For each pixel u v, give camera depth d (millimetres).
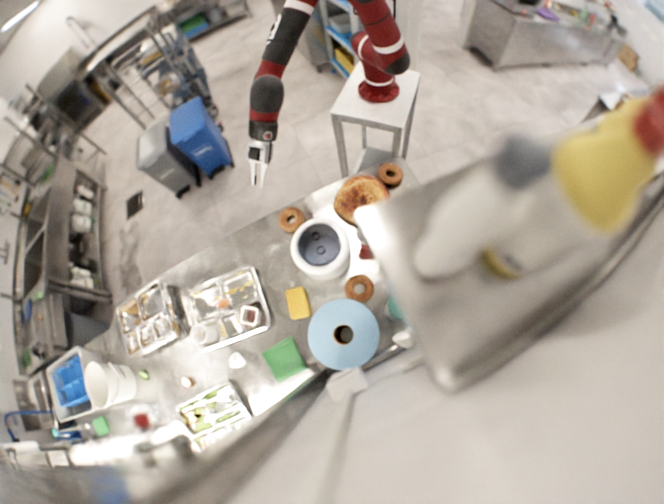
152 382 975
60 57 1702
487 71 2319
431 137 2136
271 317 994
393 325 944
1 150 1064
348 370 522
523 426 126
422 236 329
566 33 1615
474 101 2209
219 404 931
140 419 249
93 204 2258
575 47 1856
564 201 155
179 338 1011
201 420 919
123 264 2178
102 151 2588
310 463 234
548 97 2177
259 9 3195
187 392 953
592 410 89
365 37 781
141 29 1029
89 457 863
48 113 2241
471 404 206
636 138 82
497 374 237
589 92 2181
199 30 2916
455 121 2161
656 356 72
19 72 1255
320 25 1869
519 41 1784
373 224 339
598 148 116
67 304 1976
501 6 1517
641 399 61
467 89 2257
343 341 930
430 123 2175
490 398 195
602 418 77
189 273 1075
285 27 571
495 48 2003
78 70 2159
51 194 1495
